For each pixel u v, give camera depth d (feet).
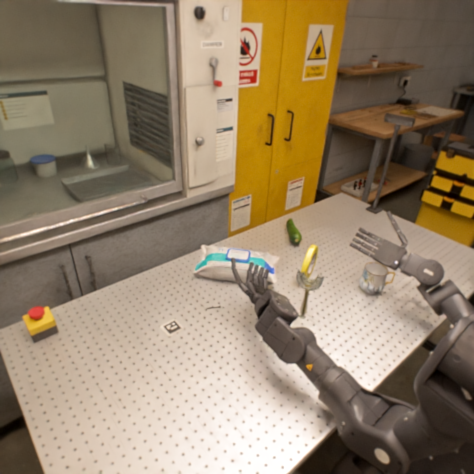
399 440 2.277
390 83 11.460
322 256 4.717
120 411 2.812
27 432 5.141
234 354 3.320
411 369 6.337
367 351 3.416
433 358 1.970
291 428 2.754
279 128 6.763
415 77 12.283
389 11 9.848
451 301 3.471
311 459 4.991
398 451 2.235
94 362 3.183
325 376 2.703
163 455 2.551
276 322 2.888
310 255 4.025
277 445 2.642
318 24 6.234
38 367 3.116
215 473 2.466
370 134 9.076
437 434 2.052
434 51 12.324
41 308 3.352
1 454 4.880
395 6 9.917
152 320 3.635
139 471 2.457
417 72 12.221
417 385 2.052
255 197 7.203
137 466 2.483
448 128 11.429
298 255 4.713
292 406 2.908
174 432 2.691
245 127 6.212
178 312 3.745
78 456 2.522
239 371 3.167
